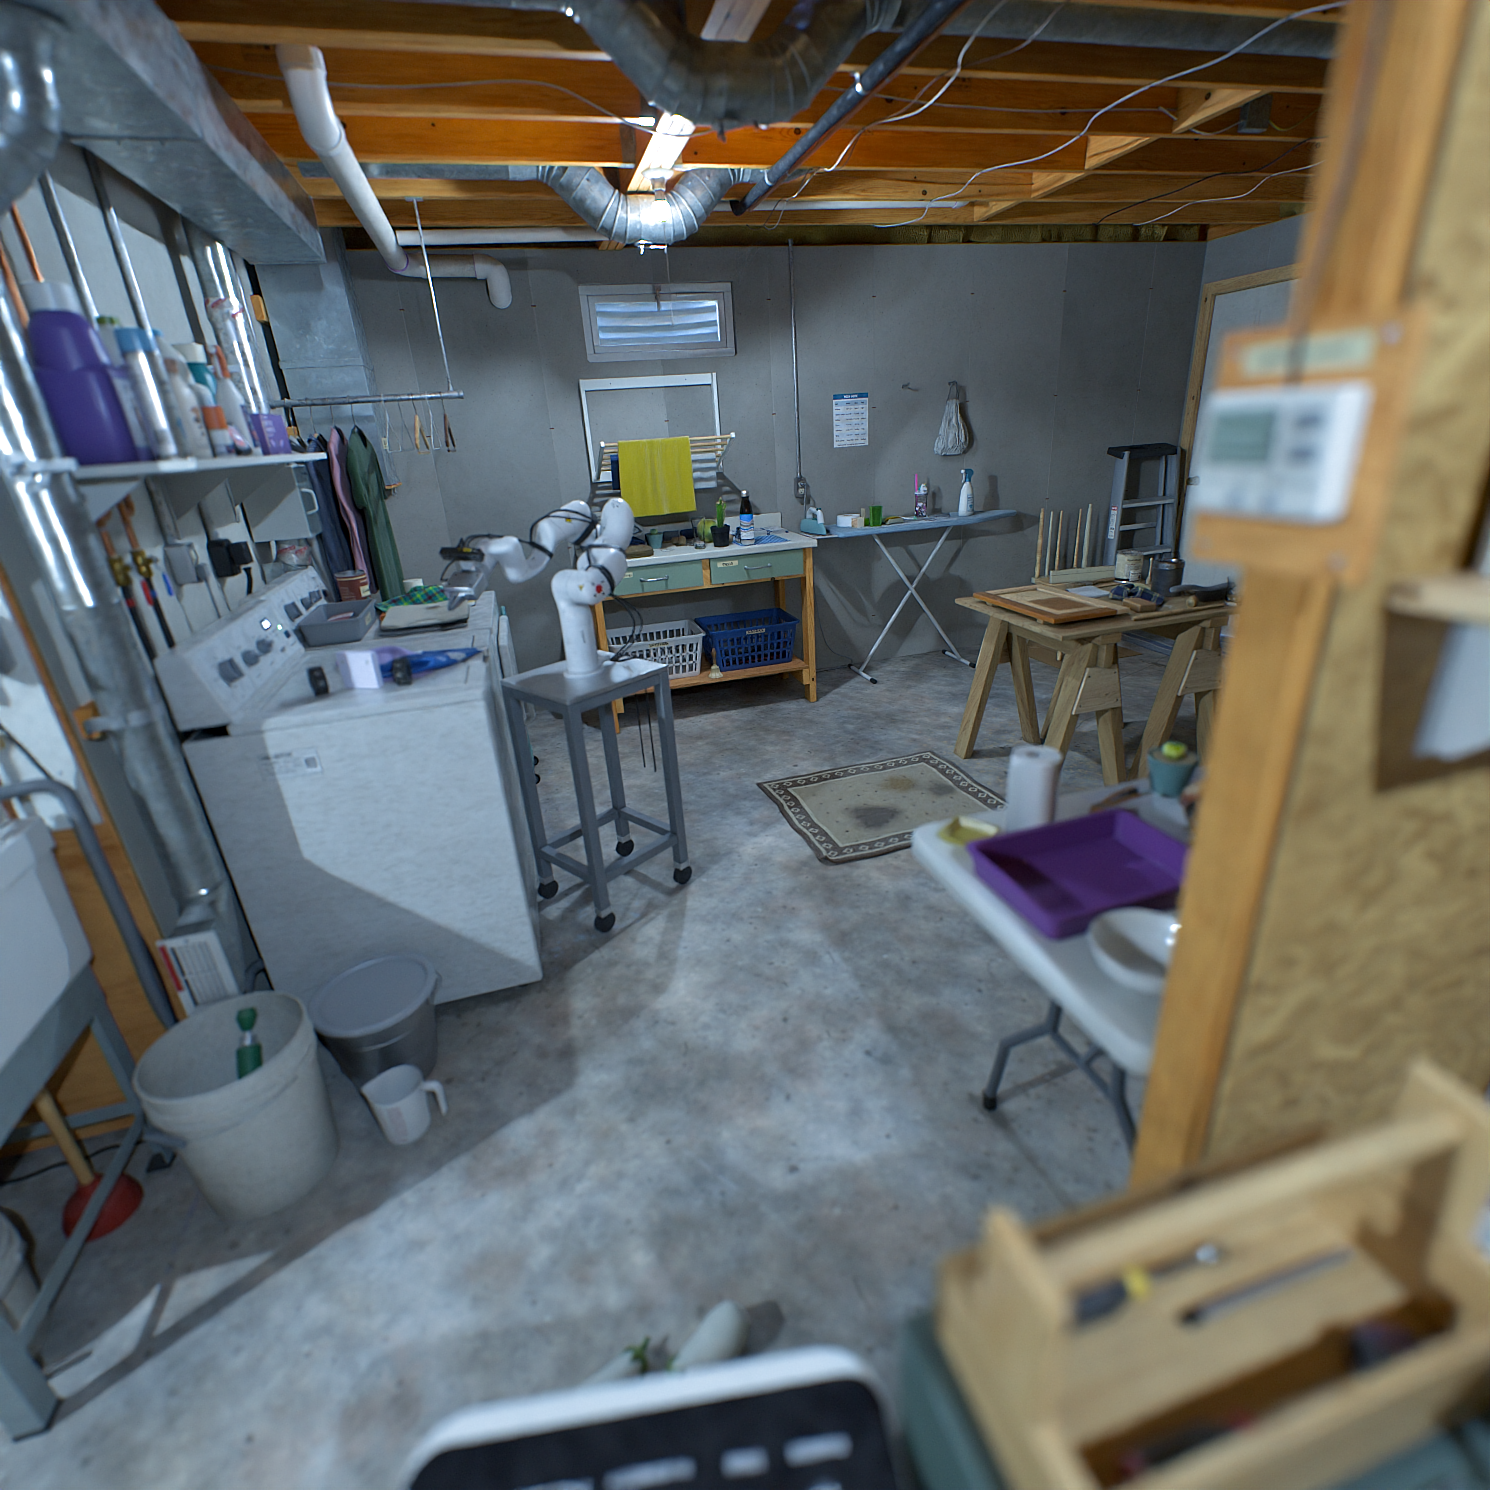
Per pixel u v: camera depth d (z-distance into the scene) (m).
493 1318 1.380
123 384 1.522
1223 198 3.573
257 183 2.038
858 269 4.105
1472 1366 0.479
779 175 2.695
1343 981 0.785
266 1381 1.309
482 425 3.866
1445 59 0.477
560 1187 1.613
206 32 1.655
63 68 1.326
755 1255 1.455
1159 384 4.848
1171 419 4.961
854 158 2.816
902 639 4.976
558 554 4.189
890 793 3.187
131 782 1.577
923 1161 1.615
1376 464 0.526
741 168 2.867
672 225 2.858
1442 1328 0.551
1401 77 0.487
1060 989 1.046
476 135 2.484
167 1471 1.201
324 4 1.691
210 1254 1.526
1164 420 4.949
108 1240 1.568
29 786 1.438
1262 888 0.714
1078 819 1.328
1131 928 1.070
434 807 1.923
